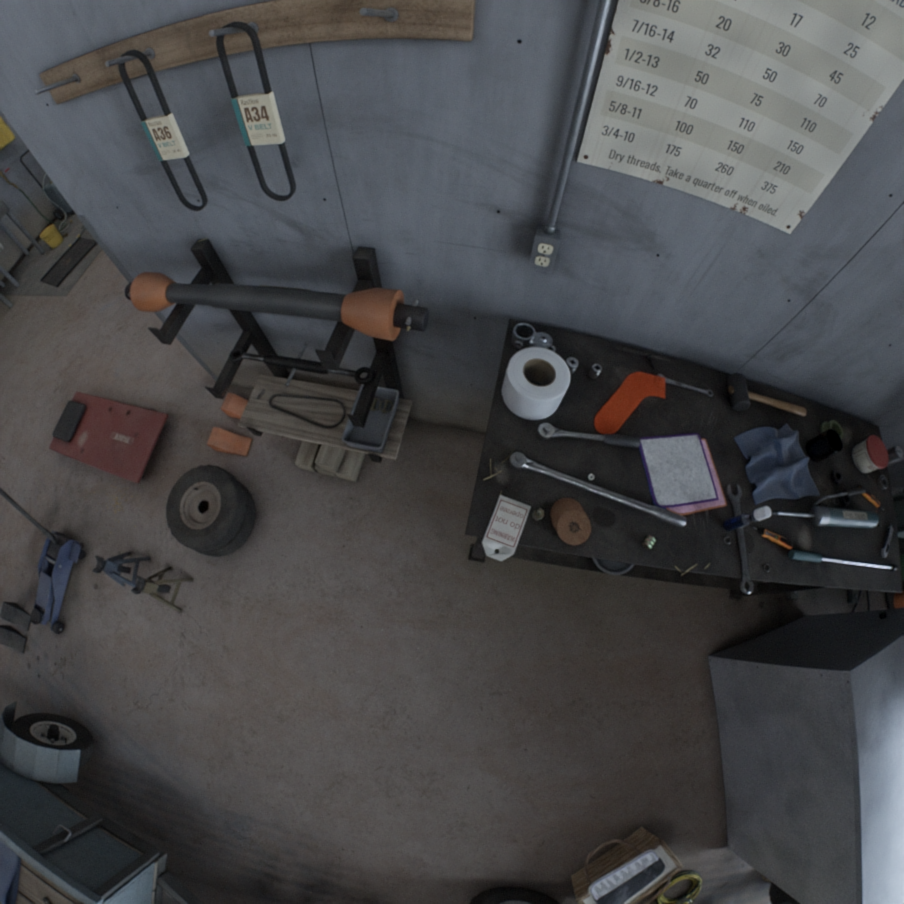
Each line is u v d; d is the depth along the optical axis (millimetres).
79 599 1477
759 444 1010
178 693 1381
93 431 1748
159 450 1831
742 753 1239
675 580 1531
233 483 1583
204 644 1488
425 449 1917
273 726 1381
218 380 1282
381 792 1306
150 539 1648
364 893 1086
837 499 958
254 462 1842
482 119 611
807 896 666
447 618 1624
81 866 573
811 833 763
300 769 1316
